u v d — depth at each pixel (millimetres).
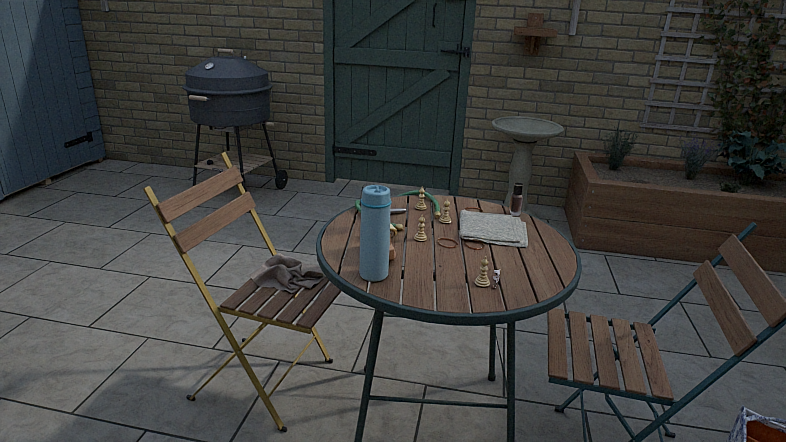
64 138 3867
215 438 1737
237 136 3390
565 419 1879
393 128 3819
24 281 2575
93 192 3692
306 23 3608
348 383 2010
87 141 4101
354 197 3798
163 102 4067
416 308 1213
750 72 3198
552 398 1978
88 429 1743
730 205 2887
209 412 1842
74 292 2505
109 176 4003
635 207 2997
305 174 4078
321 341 2102
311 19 3592
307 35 3639
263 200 3677
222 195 3736
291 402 1905
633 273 2912
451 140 3771
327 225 1615
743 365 2194
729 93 3243
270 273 1793
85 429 1742
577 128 3539
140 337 2211
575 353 1509
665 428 1798
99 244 2971
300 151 4010
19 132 3475
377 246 1263
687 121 3382
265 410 1863
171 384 1962
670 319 2499
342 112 3845
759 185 3223
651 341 1575
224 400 1899
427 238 1553
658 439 1806
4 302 2401
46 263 2746
